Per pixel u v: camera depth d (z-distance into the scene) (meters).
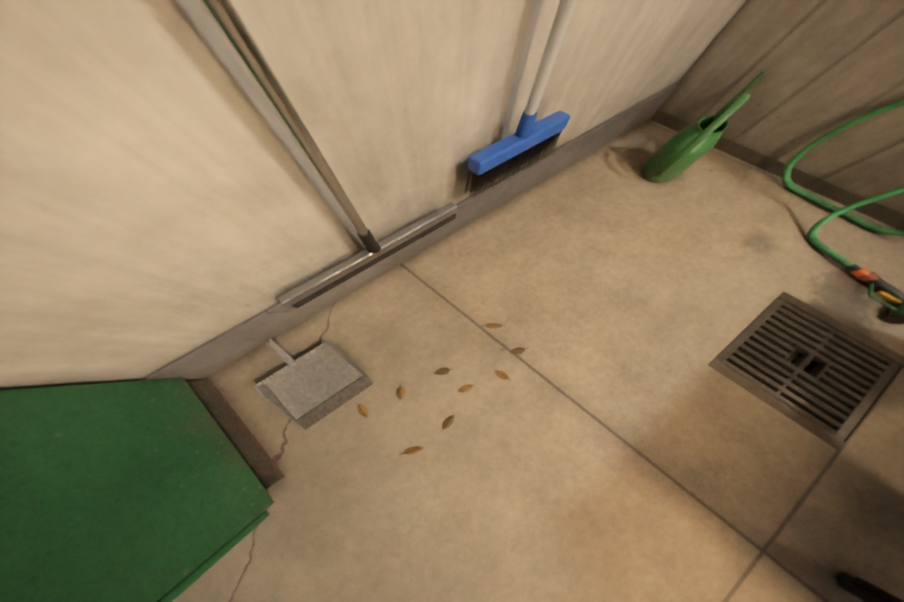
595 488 0.607
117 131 0.237
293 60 0.268
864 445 0.637
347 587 0.543
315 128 0.338
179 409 0.555
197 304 0.475
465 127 0.501
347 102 0.334
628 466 0.623
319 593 0.540
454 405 0.678
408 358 0.725
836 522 0.579
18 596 0.257
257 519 0.490
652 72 0.774
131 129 0.241
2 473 0.313
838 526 0.577
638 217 0.908
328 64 0.289
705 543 0.567
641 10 0.517
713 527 0.578
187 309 0.471
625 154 1.028
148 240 0.332
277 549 0.568
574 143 0.850
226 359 0.690
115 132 0.237
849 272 0.820
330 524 0.584
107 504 0.356
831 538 0.569
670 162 0.850
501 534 0.575
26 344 0.352
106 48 0.198
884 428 0.651
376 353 0.731
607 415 0.666
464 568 0.554
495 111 0.513
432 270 0.832
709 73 0.897
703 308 0.777
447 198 0.685
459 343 0.741
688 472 0.618
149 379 0.564
